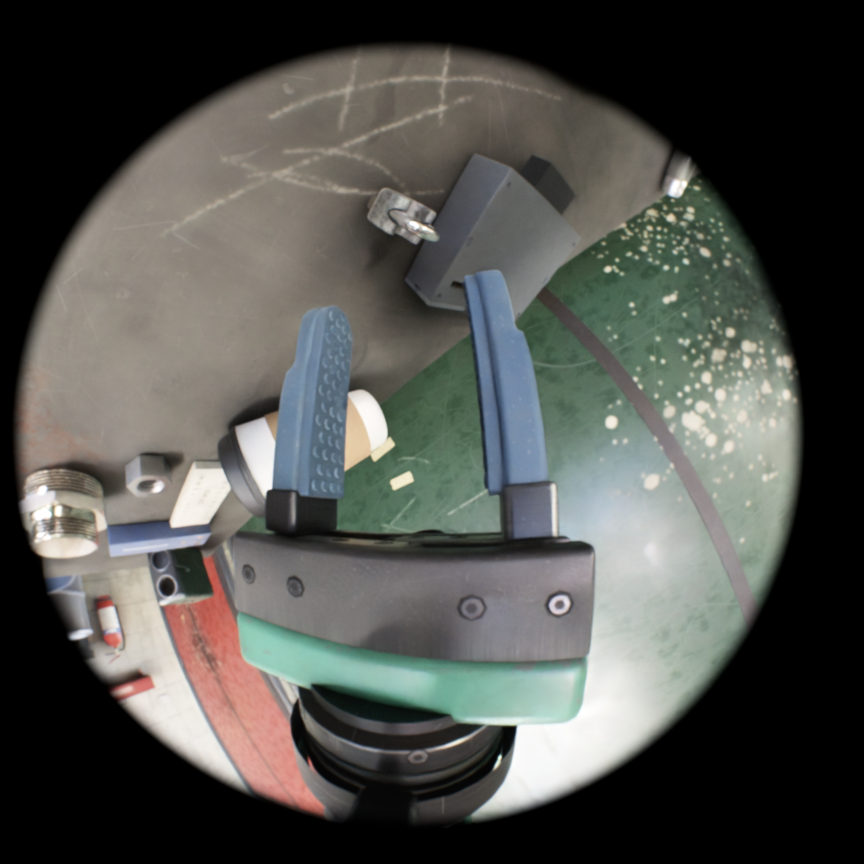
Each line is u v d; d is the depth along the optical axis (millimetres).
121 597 1326
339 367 82
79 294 52
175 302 83
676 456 252
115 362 82
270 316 118
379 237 110
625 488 281
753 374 200
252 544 54
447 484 388
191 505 203
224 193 61
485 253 114
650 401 276
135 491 132
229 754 596
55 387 66
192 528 232
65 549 94
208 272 82
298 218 85
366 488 446
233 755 585
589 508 299
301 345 74
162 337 91
